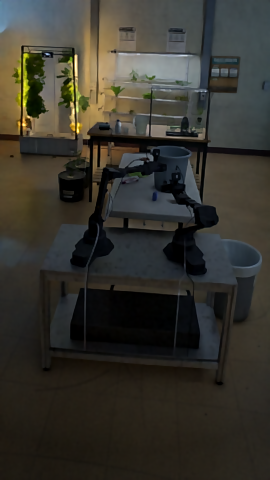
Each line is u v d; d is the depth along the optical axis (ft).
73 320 6.573
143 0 19.031
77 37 19.760
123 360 6.257
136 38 19.451
